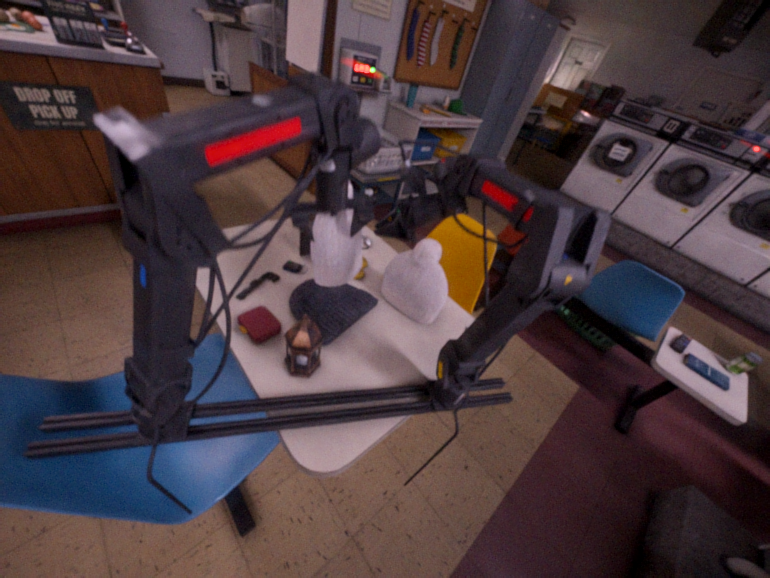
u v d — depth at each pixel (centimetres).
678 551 106.9
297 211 51.4
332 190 47.6
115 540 90.4
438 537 108.9
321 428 56.2
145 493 63.8
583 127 746.3
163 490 47.9
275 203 250.7
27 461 48.5
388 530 107.1
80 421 46.9
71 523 90.9
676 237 310.8
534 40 279.7
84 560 86.1
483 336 47.6
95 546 88.6
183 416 48.5
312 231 60.8
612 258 324.4
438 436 136.4
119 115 26.1
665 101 642.2
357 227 57.2
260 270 83.3
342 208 51.8
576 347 203.4
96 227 183.7
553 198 37.7
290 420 54.4
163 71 402.7
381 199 273.3
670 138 290.1
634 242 328.5
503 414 152.5
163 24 375.7
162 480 68.0
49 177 157.7
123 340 135.9
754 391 212.2
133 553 89.3
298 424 53.9
